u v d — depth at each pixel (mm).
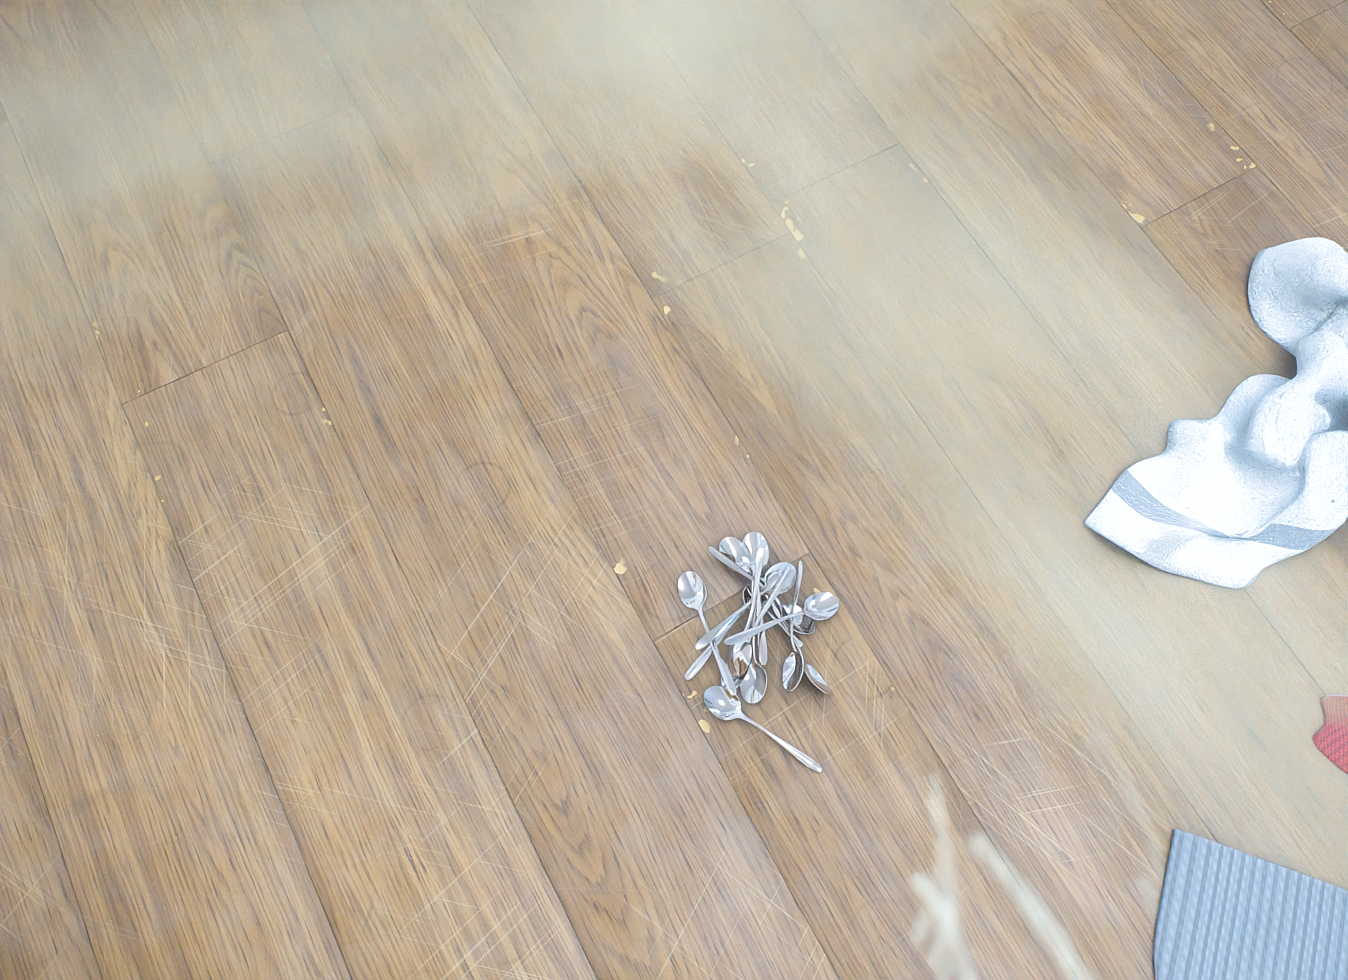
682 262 1036
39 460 932
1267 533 932
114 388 962
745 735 864
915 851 834
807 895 819
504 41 1135
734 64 1135
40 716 849
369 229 1038
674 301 1019
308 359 980
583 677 877
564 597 902
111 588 891
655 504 938
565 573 911
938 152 1100
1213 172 1103
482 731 857
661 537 927
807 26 1159
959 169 1092
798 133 1102
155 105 1086
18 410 950
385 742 851
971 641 901
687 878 820
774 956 801
